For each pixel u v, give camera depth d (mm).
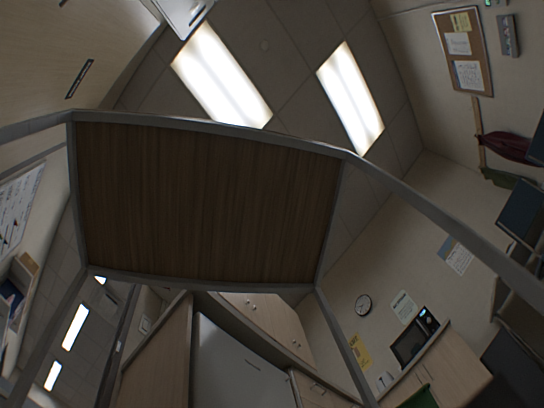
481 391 133
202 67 2256
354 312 2752
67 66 792
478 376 1026
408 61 2389
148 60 2104
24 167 966
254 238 730
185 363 557
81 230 582
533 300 166
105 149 547
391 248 2821
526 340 1086
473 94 1683
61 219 2358
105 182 574
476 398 128
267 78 2439
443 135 2546
